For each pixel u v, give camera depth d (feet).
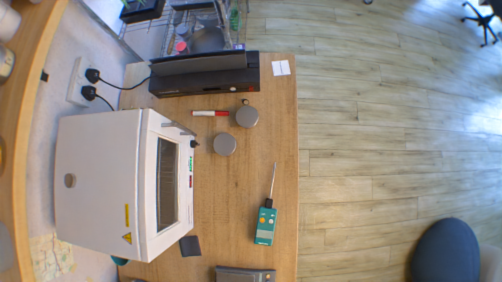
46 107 1.215
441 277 3.149
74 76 1.447
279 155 2.163
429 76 4.851
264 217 2.010
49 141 1.273
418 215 4.454
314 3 5.072
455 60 4.933
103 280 1.778
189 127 2.197
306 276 4.340
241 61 1.821
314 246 4.416
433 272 3.329
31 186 1.069
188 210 1.934
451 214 4.435
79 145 1.188
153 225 1.235
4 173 0.546
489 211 4.407
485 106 4.773
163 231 1.395
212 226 2.090
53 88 1.266
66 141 1.192
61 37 1.237
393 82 4.817
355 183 4.557
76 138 1.194
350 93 4.777
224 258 2.053
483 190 4.485
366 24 5.007
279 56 2.279
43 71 1.066
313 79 4.813
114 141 1.189
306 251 4.406
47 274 1.069
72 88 1.434
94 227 1.129
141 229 1.135
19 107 0.578
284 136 2.183
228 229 2.087
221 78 1.962
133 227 1.133
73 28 1.351
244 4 5.067
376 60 4.881
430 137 4.663
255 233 2.002
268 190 2.127
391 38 4.967
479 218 4.394
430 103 4.763
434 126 4.694
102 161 1.176
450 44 4.999
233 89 2.082
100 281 1.725
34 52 0.607
